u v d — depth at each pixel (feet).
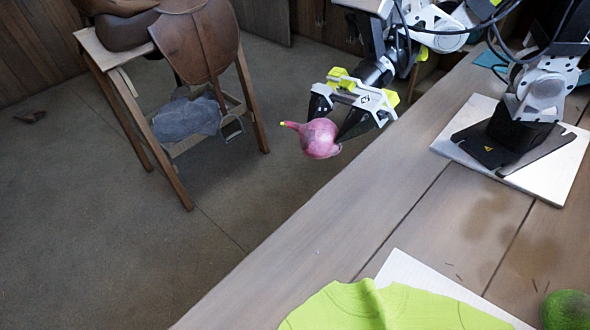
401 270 1.596
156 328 4.288
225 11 4.514
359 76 1.733
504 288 1.511
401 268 1.603
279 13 8.745
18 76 7.997
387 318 1.317
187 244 5.127
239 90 8.007
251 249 5.002
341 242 1.722
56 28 8.099
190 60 4.433
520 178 1.903
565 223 1.723
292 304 1.517
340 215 1.839
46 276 4.891
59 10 7.964
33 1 7.531
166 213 5.566
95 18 3.684
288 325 1.445
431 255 1.643
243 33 10.170
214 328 1.464
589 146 2.090
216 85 4.870
